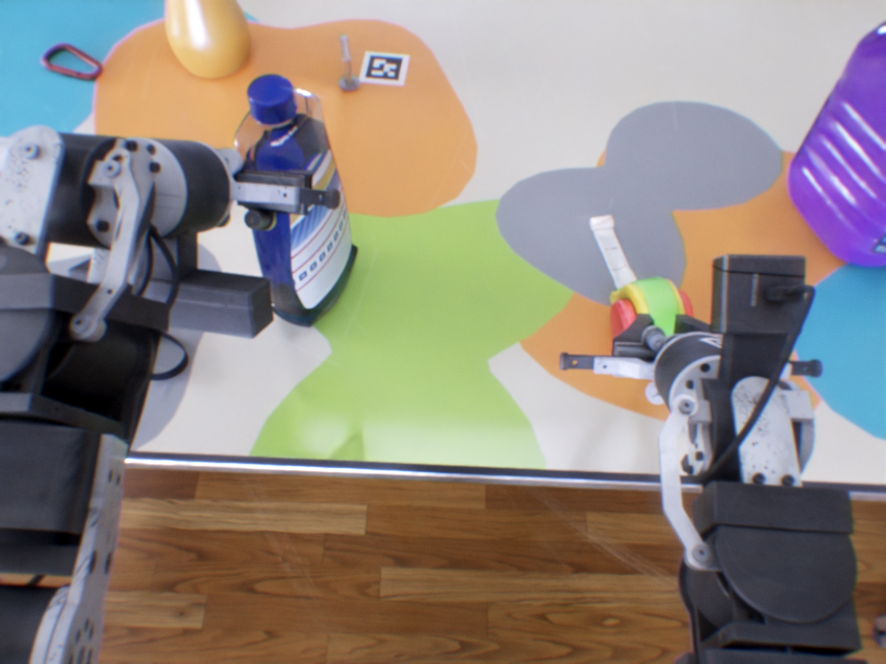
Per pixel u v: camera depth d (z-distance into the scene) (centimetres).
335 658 128.8
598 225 74.5
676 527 37.6
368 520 141.1
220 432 64.2
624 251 74.4
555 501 143.2
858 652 129.9
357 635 130.7
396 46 89.7
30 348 31.0
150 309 37.8
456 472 64.4
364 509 142.2
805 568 35.0
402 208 77.0
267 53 88.9
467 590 134.7
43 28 90.9
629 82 86.8
